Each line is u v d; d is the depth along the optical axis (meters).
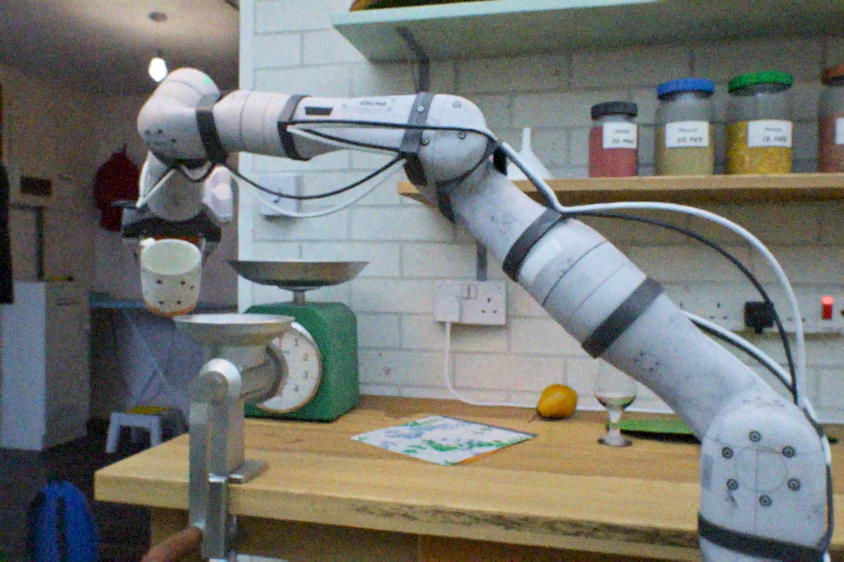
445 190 0.690
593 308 0.612
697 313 1.240
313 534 0.899
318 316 1.149
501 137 1.348
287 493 0.815
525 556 0.818
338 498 0.800
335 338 1.173
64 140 4.609
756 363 1.248
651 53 1.281
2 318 4.115
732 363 0.620
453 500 0.784
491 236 0.702
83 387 4.376
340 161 1.426
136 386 4.860
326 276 1.151
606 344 0.613
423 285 1.389
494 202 0.717
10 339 4.104
